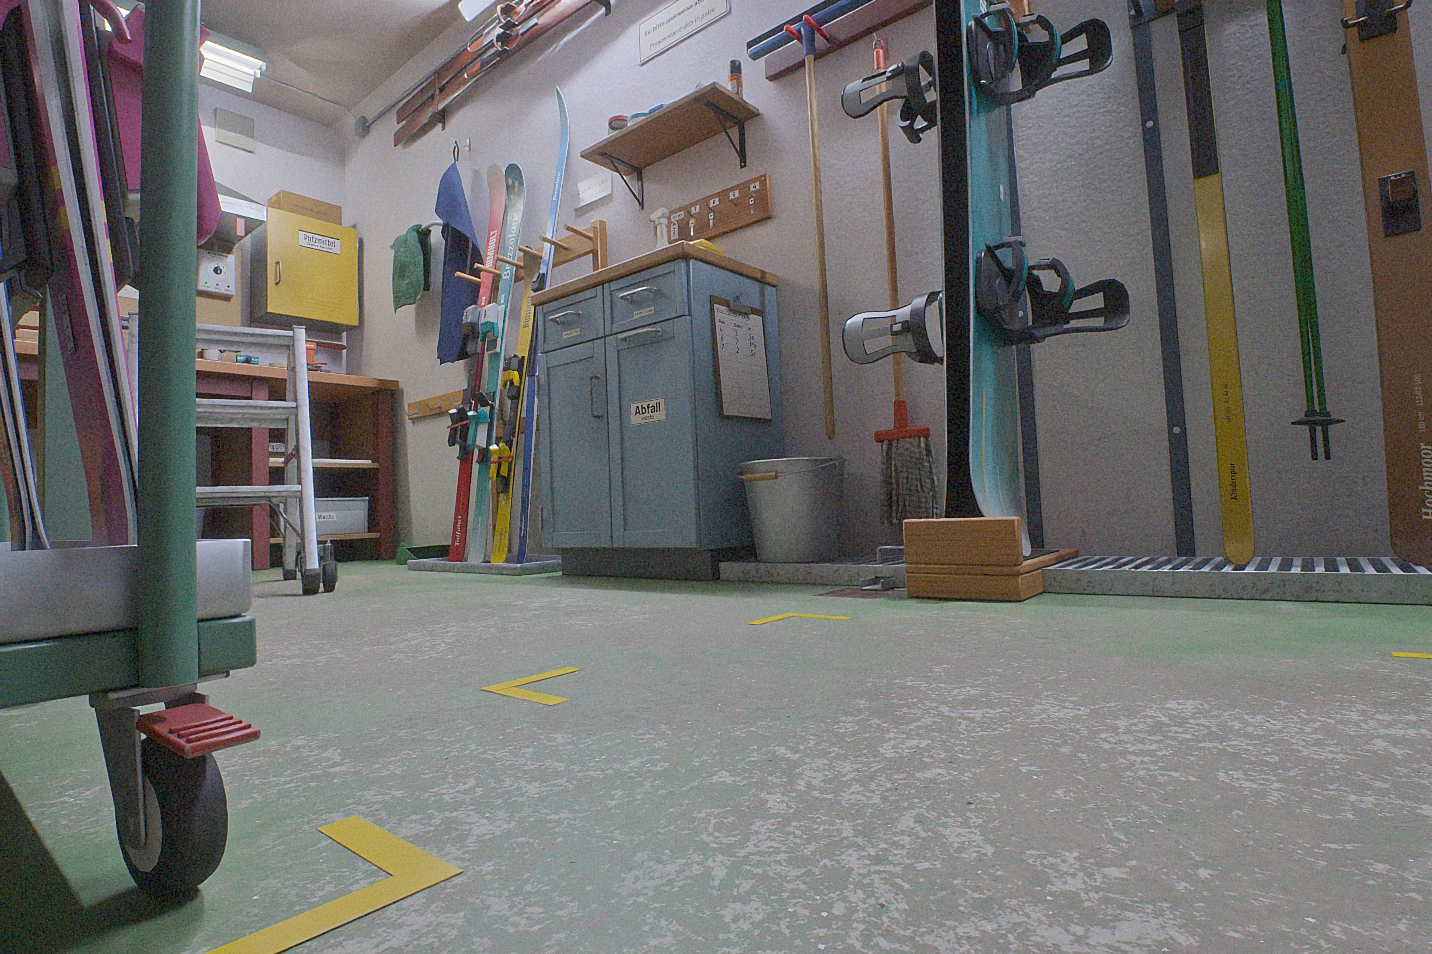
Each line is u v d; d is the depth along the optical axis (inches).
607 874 14.60
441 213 120.84
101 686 13.65
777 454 82.00
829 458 68.30
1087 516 63.03
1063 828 15.65
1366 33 46.88
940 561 52.32
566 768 20.85
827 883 13.88
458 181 122.14
